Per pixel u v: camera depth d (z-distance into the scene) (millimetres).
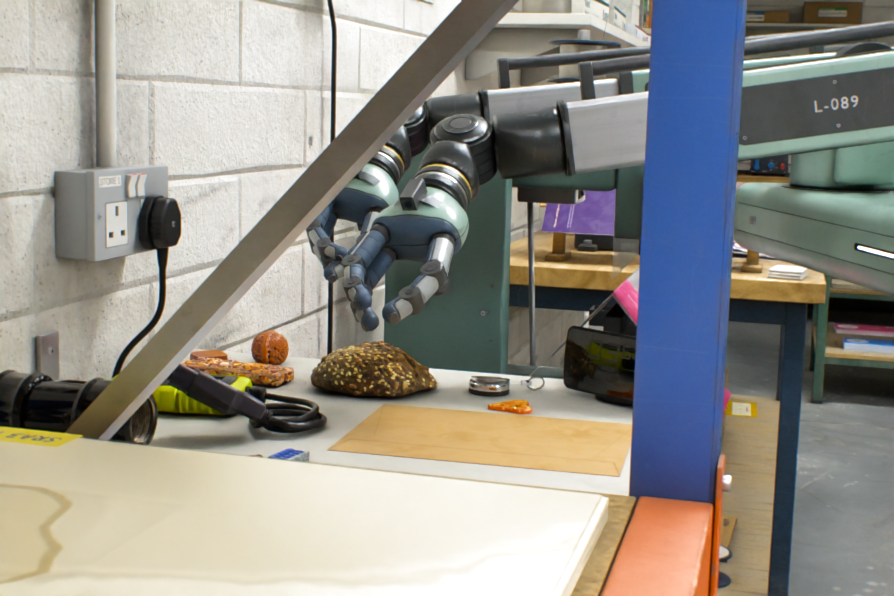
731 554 2614
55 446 606
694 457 587
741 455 3609
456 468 946
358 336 2069
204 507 523
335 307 1958
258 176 1638
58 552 466
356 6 1960
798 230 1474
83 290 1240
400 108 618
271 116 1664
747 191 1655
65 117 1191
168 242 1257
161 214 1245
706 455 586
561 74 1928
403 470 937
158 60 1359
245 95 1580
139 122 1327
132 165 1318
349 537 491
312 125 1810
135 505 523
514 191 3192
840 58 1203
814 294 2375
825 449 4539
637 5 5440
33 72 1138
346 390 1164
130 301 1333
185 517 509
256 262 649
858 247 1315
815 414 5072
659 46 568
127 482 554
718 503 583
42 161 1158
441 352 1941
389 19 2123
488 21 605
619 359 1155
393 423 1072
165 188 1298
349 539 489
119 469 573
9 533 485
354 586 441
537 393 1204
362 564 463
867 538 3587
